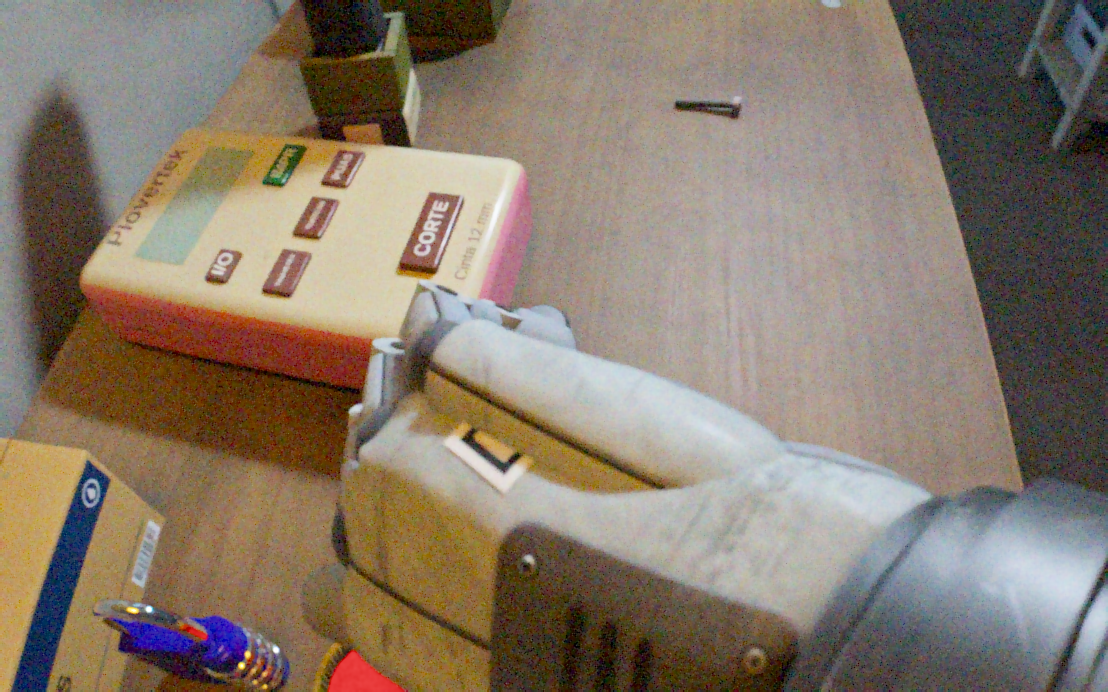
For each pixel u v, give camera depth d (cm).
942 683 5.4
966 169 173.0
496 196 31.1
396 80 35.8
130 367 28.4
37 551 17.2
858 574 7.2
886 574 6.9
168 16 37.8
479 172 31.9
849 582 7.1
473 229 29.6
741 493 8.6
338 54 34.2
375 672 21.4
